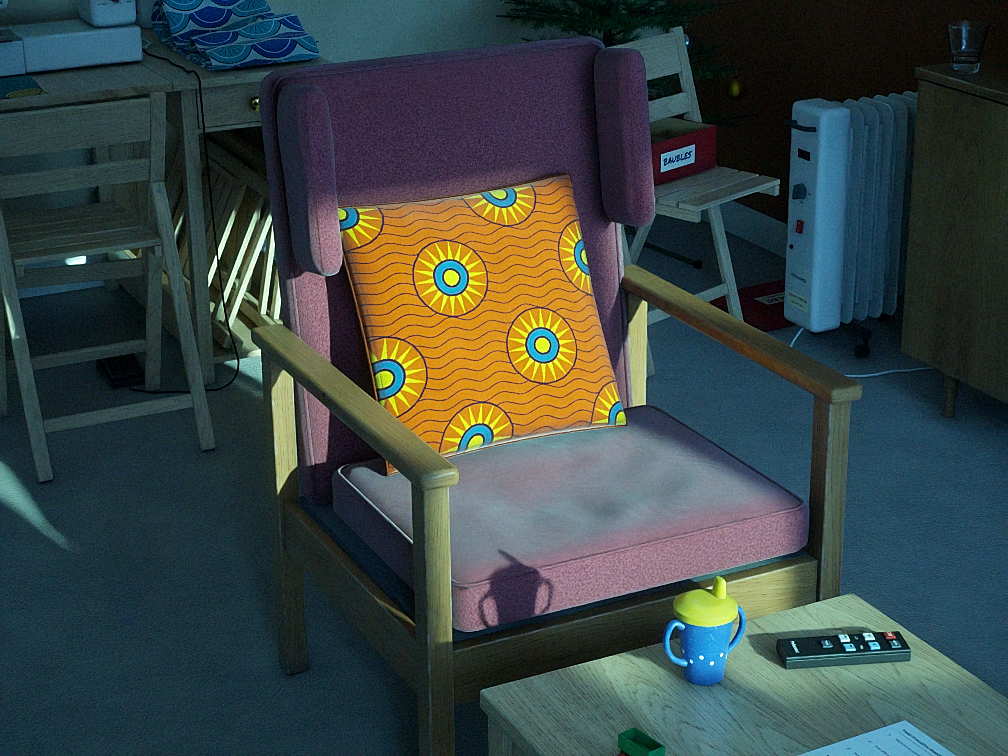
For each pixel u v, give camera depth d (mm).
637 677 2517
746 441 4374
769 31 5539
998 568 3773
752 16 5603
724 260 4957
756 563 3065
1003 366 4171
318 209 3047
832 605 2696
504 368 3159
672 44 4858
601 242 3428
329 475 3275
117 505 4090
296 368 3058
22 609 3658
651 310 4770
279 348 3136
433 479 2668
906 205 4857
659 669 2535
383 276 3114
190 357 4348
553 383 3191
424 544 2722
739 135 5770
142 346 4612
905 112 4729
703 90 5906
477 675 2844
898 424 4457
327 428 3255
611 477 3114
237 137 5157
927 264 4346
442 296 3129
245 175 4904
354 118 3181
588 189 3397
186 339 4348
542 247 3224
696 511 2982
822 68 5340
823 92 5355
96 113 4197
